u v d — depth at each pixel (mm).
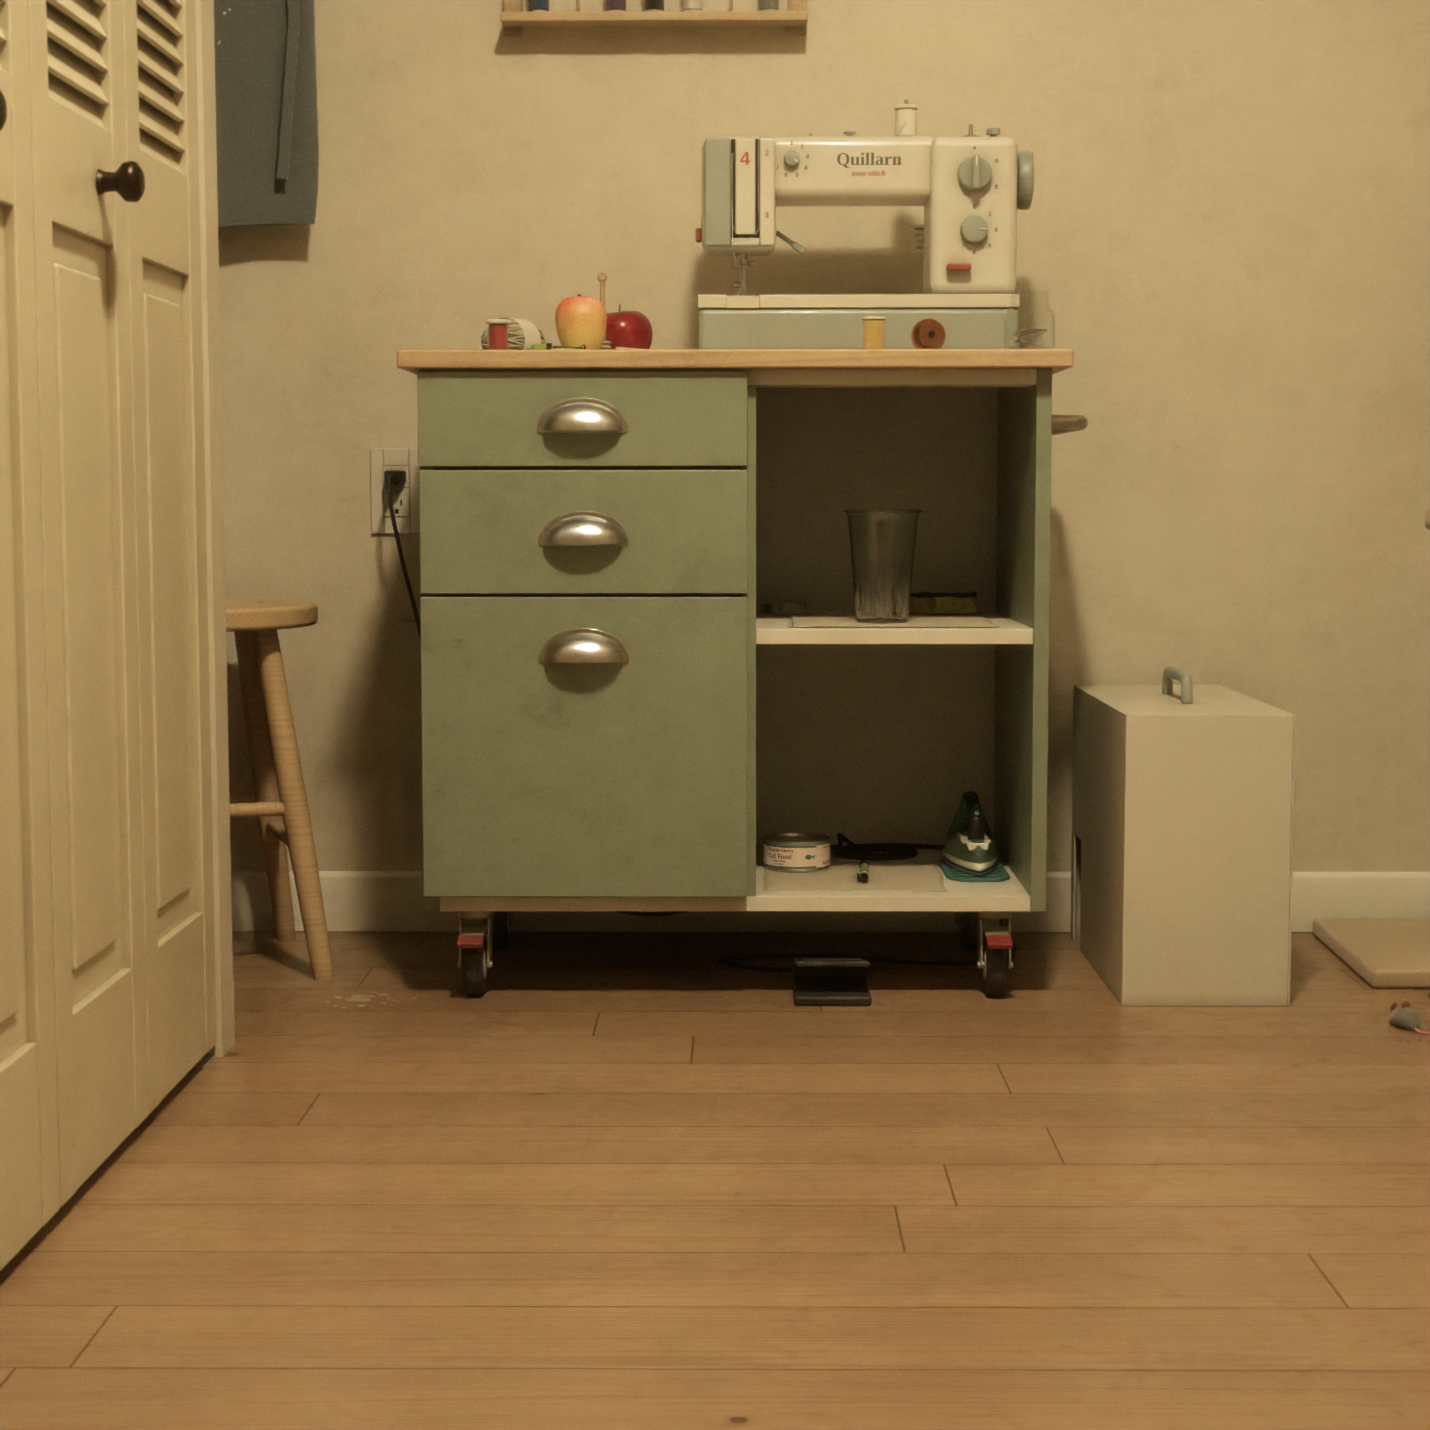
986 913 2869
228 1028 2596
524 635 2784
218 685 2546
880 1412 1573
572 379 2756
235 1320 1749
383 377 3232
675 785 2798
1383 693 3260
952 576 3203
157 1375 1640
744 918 3289
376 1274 1852
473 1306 1779
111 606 2161
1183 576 3248
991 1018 2751
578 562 2775
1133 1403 1588
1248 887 2800
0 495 1822
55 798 1951
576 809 2802
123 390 2168
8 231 1845
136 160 2215
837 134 3197
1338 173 3196
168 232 2344
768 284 3216
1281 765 2786
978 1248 1914
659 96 3195
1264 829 2794
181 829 2416
